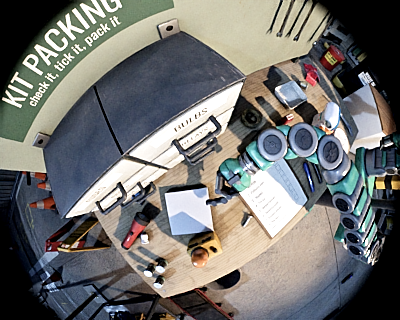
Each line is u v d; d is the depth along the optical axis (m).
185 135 0.200
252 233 0.476
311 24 0.177
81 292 1.280
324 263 1.089
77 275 1.307
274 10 0.130
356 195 0.172
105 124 0.142
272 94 0.507
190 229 0.473
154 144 0.161
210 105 0.155
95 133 0.142
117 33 0.100
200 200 0.478
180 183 0.505
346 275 0.967
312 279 1.082
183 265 0.482
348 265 0.995
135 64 0.147
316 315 0.921
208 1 0.101
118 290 1.257
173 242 0.492
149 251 0.494
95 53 0.107
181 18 0.123
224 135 0.507
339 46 1.290
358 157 0.424
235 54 0.274
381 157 0.262
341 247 1.075
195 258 0.343
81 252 1.327
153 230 0.499
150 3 0.078
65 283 1.311
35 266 1.401
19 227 1.517
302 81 0.465
